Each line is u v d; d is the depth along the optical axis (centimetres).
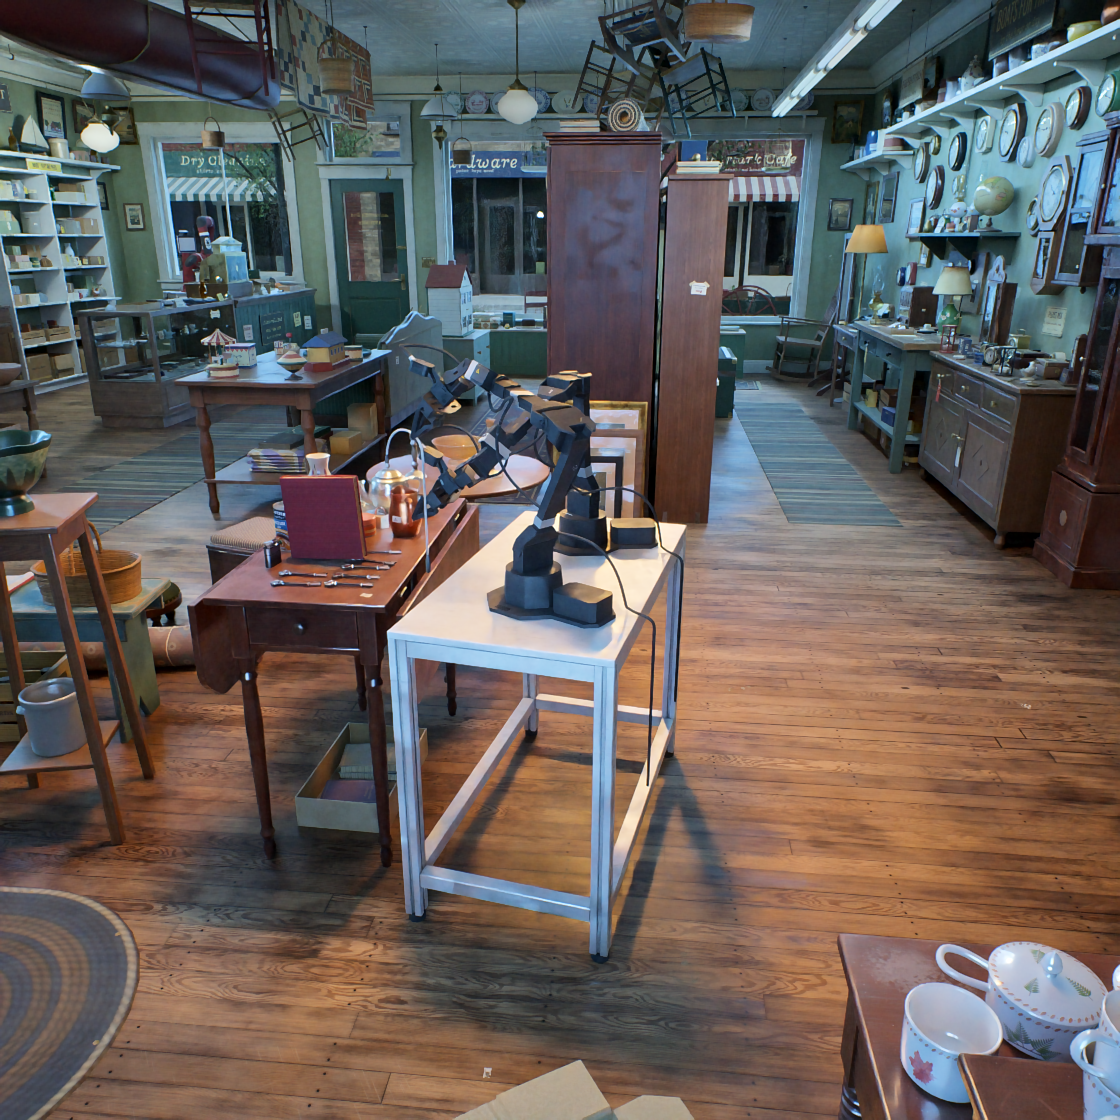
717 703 309.5
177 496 551.3
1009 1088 75.5
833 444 695.4
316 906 215.6
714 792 260.0
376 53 858.3
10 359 853.9
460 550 257.4
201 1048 178.3
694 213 450.7
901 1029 92.0
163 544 466.1
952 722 298.2
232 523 500.3
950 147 677.4
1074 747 284.1
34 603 274.2
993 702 311.1
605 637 183.4
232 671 224.5
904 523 504.5
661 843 238.1
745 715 301.8
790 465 629.4
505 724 268.3
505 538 243.2
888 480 593.2
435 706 306.8
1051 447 442.0
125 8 500.4
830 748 282.6
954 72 693.7
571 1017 185.3
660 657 343.1
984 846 237.8
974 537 481.4
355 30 762.6
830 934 207.6
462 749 281.2
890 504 540.1
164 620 374.5
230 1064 174.9
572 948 203.1
